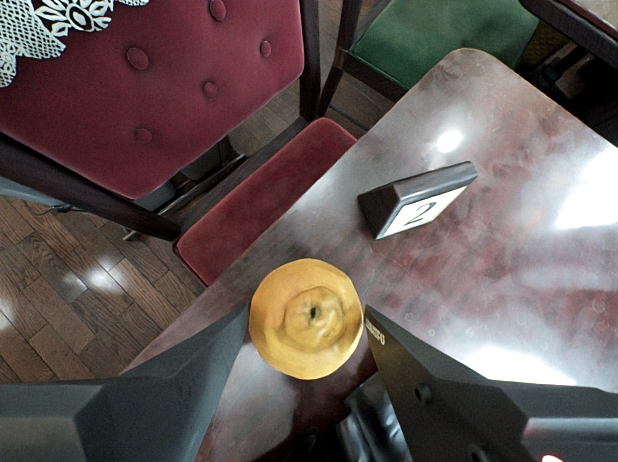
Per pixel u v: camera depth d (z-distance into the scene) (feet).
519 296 0.590
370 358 0.525
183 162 1.083
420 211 0.501
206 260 1.287
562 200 0.669
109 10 0.607
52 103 0.640
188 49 0.790
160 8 0.671
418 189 0.423
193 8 0.731
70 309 2.335
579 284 0.612
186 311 0.516
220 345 0.284
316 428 0.461
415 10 1.865
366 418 0.469
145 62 0.738
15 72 0.545
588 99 1.639
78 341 2.276
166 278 2.480
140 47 0.723
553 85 3.305
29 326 2.271
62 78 0.622
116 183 0.921
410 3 1.883
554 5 0.928
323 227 0.588
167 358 0.227
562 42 3.075
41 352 2.228
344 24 1.815
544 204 0.661
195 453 0.242
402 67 1.851
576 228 0.651
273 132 3.008
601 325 0.591
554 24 0.963
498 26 1.916
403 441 0.450
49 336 2.265
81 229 2.523
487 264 0.603
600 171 0.705
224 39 0.867
